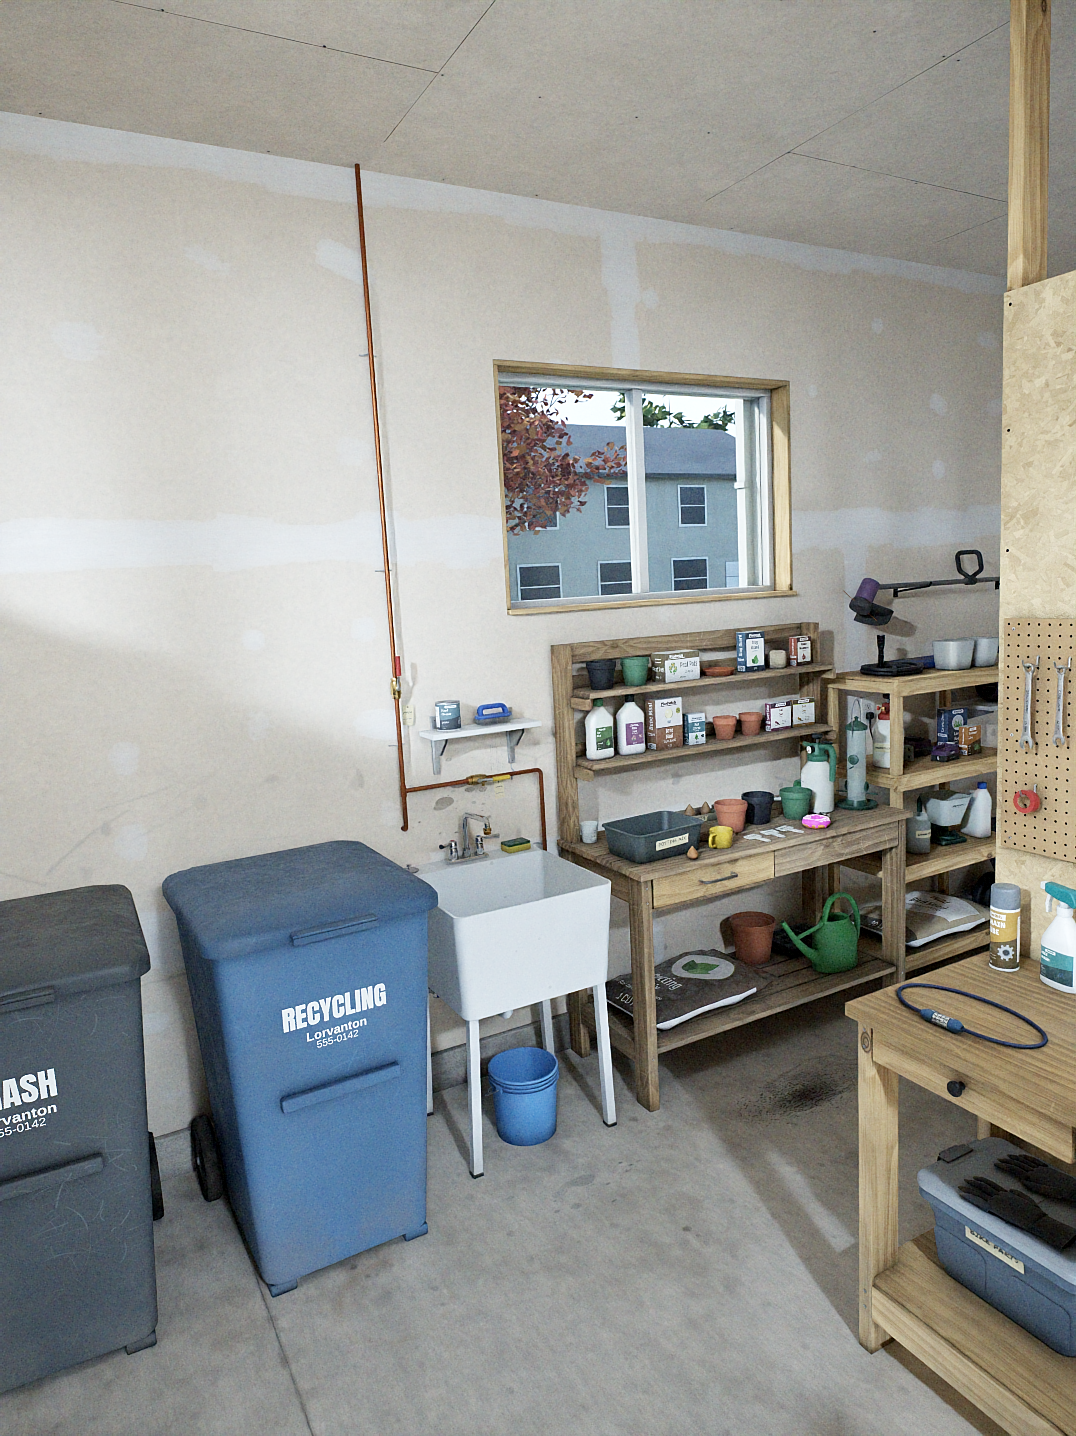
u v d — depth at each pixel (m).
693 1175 2.888
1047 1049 1.864
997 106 2.816
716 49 2.432
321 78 2.469
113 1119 2.196
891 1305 2.119
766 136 2.937
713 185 3.290
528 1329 2.324
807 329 3.981
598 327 3.494
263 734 3.045
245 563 2.966
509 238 3.289
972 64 2.569
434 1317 2.378
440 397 3.224
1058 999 2.071
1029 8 2.067
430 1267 2.555
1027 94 2.090
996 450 4.641
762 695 4.057
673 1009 3.340
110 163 2.678
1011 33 2.094
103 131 2.661
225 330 2.870
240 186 2.850
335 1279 2.529
